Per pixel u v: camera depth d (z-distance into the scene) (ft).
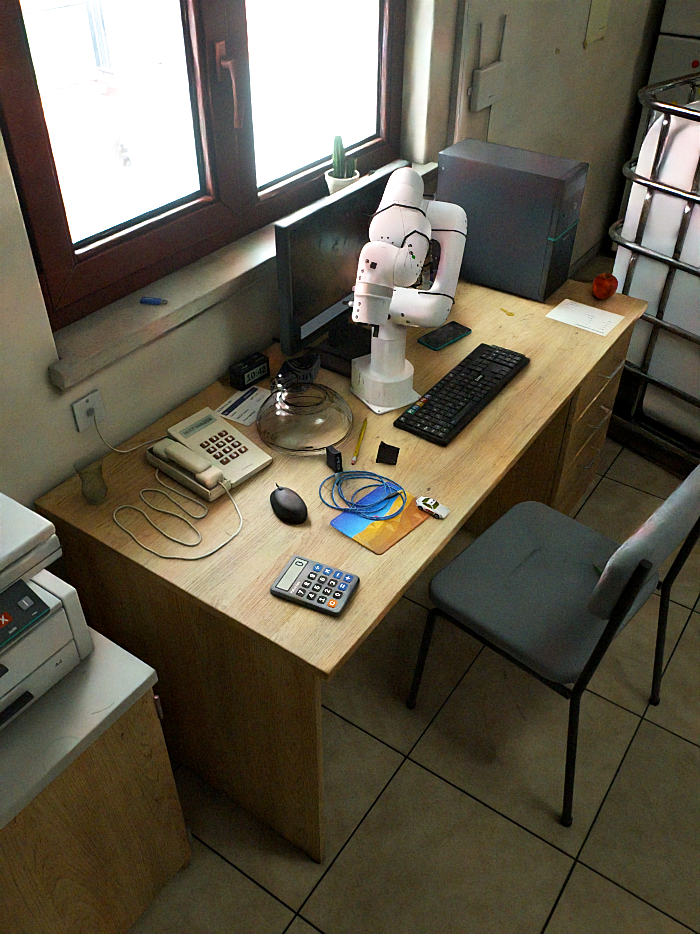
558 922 5.647
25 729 4.117
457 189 7.510
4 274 4.607
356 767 6.548
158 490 5.460
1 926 4.155
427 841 6.081
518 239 7.420
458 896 5.774
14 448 5.122
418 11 7.369
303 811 5.613
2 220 4.473
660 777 6.511
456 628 7.682
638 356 9.296
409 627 7.685
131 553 5.012
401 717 6.916
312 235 5.786
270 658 4.715
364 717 6.911
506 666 7.344
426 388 6.498
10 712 3.992
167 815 5.221
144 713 4.547
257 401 6.320
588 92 11.181
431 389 6.361
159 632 5.428
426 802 6.322
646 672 7.311
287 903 5.723
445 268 5.702
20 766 3.958
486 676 7.256
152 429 6.022
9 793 3.848
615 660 7.412
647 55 12.722
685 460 9.225
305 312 6.073
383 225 5.355
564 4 9.498
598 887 5.835
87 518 5.255
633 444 9.977
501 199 7.311
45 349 5.041
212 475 5.358
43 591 4.128
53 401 5.248
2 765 3.961
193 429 5.744
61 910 4.577
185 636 5.225
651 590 6.110
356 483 5.563
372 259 5.219
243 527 5.207
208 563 4.953
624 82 12.281
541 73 9.667
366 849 6.029
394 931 5.588
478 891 5.803
